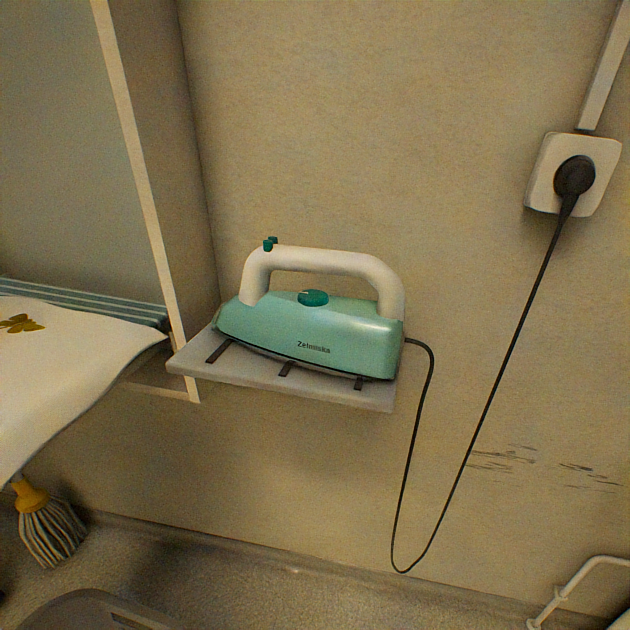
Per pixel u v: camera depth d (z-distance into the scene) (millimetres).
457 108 422
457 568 987
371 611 1041
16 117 494
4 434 344
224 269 585
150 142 403
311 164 479
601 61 369
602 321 538
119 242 577
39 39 439
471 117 424
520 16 371
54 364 432
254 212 526
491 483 774
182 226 483
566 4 361
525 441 693
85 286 635
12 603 966
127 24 350
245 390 731
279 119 455
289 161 481
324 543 1020
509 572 959
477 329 576
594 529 808
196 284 537
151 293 622
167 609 992
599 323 540
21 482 904
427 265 531
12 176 542
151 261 587
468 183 463
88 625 801
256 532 1044
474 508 831
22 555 1064
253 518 1003
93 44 433
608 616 1008
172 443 867
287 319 460
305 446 799
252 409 759
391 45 399
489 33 382
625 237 470
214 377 459
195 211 505
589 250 486
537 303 538
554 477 735
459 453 738
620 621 920
